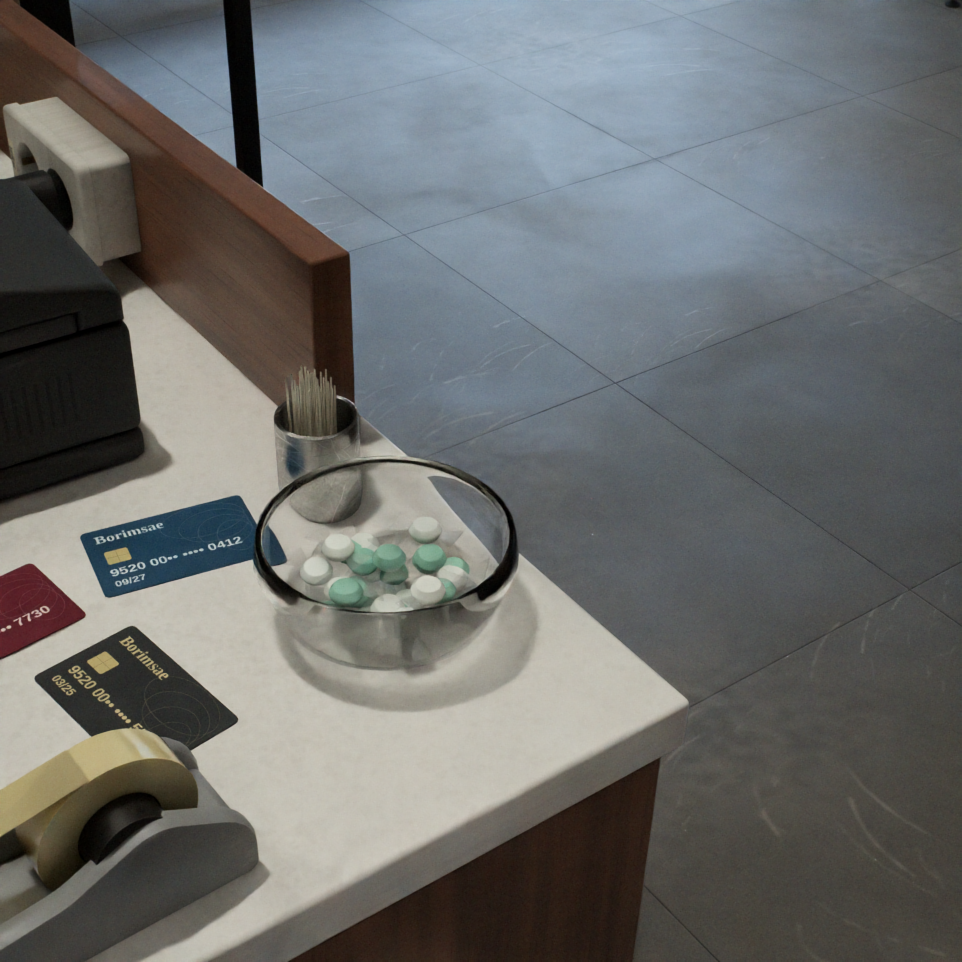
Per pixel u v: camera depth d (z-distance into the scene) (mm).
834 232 3059
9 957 539
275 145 3348
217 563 757
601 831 703
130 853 553
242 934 581
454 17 4021
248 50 1832
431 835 621
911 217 3120
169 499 800
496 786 643
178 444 841
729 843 1789
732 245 3006
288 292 806
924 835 1804
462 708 680
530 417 2503
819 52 3863
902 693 1997
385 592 722
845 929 1693
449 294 2828
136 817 555
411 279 2871
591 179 3238
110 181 928
